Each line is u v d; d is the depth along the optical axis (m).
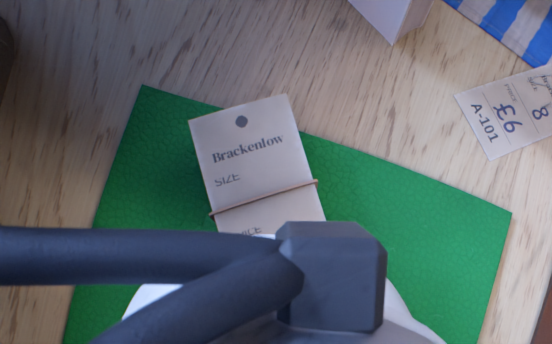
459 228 0.213
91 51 0.157
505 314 0.230
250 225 0.158
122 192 0.164
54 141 0.156
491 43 0.213
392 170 0.200
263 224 0.160
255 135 0.154
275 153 0.158
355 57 0.193
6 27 0.148
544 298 0.236
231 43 0.174
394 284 0.206
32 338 0.161
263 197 0.157
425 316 0.212
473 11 0.207
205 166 0.150
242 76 0.178
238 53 0.176
